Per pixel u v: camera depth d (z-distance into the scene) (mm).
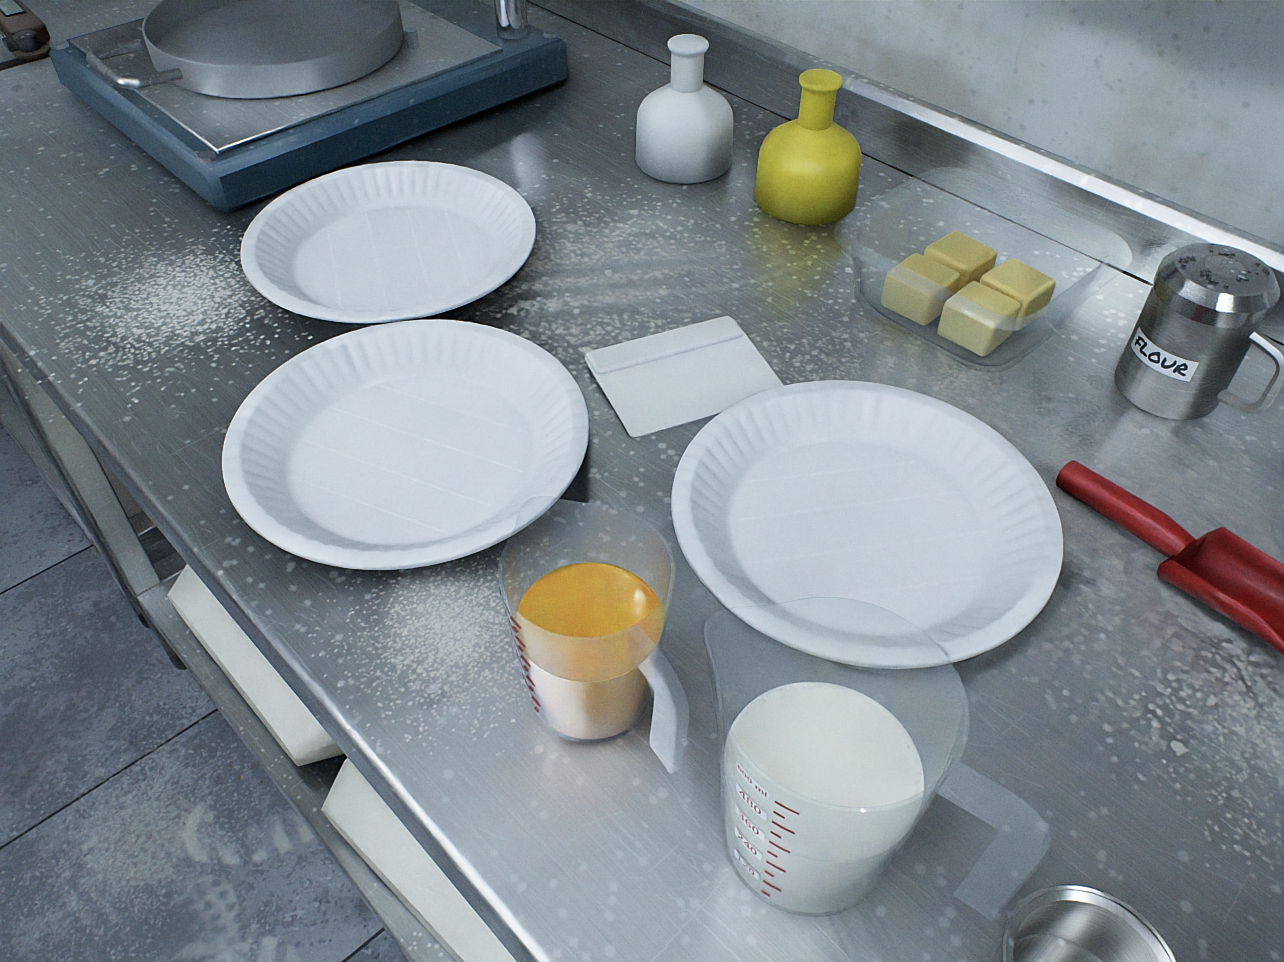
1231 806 503
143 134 910
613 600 510
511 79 997
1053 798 505
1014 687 550
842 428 683
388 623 576
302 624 575
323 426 687
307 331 761
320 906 1360
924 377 730
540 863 480
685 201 894
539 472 648
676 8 1045
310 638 568
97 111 981
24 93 1027
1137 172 795
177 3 1010
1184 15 716
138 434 681
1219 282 640
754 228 865
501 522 598
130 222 863
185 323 766
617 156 948
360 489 647
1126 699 545
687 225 867
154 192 897
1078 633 575
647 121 894
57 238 845
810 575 601
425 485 650
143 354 740
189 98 915
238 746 1523
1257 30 688
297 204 849
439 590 592
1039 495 617
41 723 1547
